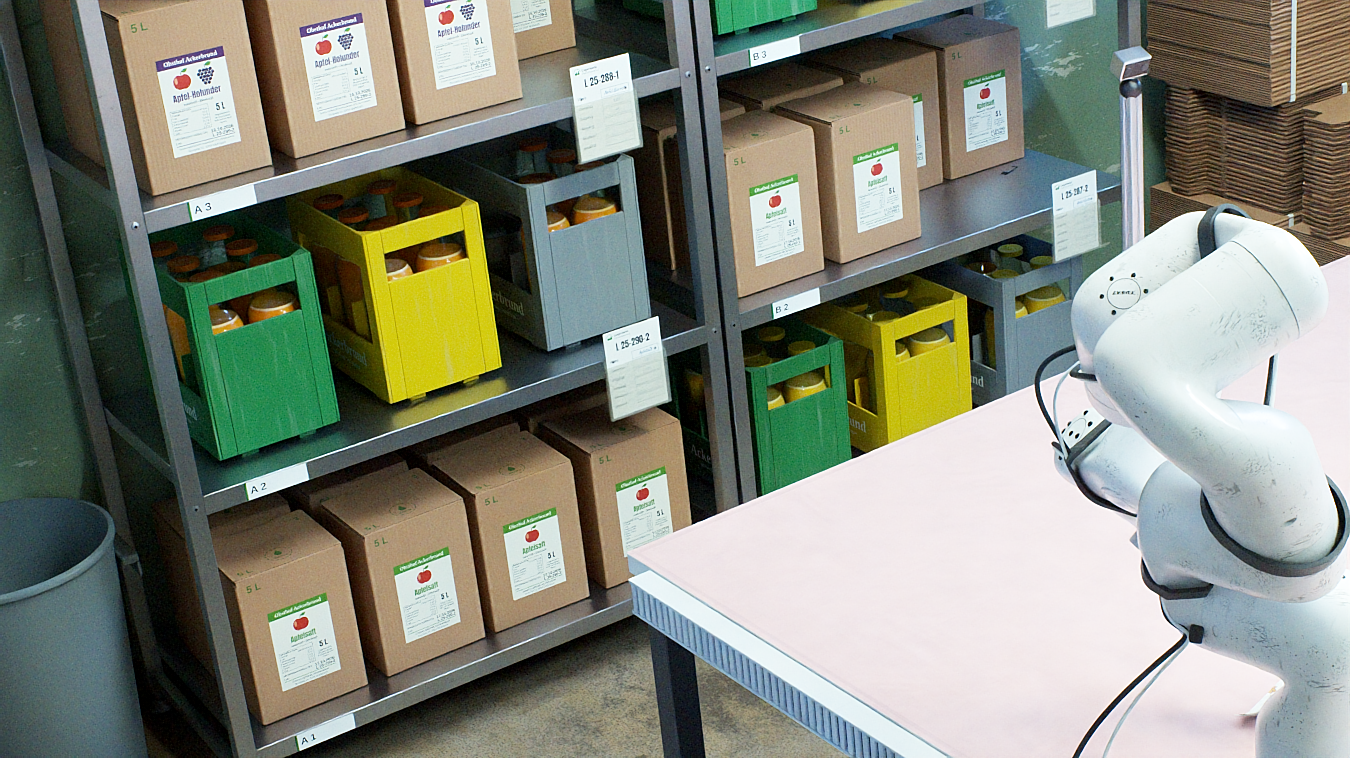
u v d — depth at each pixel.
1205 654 2.169
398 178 3.593
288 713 3.429
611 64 3.343
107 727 3.351
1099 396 1.715
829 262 3.800
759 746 3.476
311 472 3.263
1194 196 4.501
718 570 2.426
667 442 3.689
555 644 3.611
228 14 3.043
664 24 3.671
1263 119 4.308
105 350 3.540
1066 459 1.911
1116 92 4.623
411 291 3.354
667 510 3.730
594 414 3.748
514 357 3.544
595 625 3.646
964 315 4.009
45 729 3.279
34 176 3.350
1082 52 4.536
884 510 2.519
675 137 3.702
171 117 3.040
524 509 3.566
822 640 2.265
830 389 3.881
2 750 3.283
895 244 3.842
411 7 3.195
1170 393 1.494
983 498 2.522
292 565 3.355
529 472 3.562
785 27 3.575
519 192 3.438
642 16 3.732
